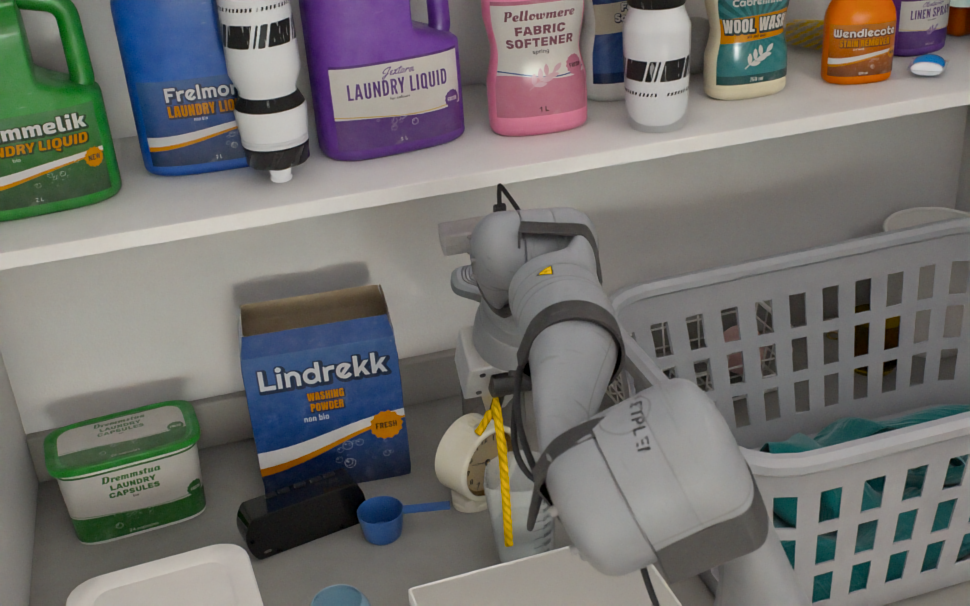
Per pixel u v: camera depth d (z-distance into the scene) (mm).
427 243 1603
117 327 1530
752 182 1706
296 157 1232
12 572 1313
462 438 1430
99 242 1165
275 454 1482
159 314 1539
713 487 654
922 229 1498
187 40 1228
